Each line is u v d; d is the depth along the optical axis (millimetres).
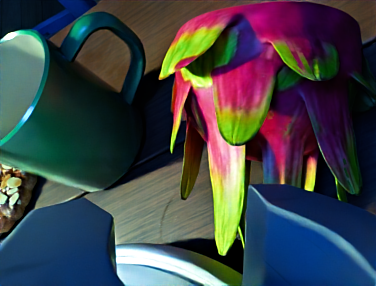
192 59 160
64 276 70
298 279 98
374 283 70
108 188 296
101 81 270
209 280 189
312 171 202
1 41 258
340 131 167
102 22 239
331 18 171
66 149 243
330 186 216
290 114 170
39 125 222
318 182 220
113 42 351
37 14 1942
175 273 203
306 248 93
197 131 219
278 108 169
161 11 334
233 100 163
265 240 108
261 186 125
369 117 218
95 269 72
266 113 157
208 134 187
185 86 188
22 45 261
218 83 169
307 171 206
